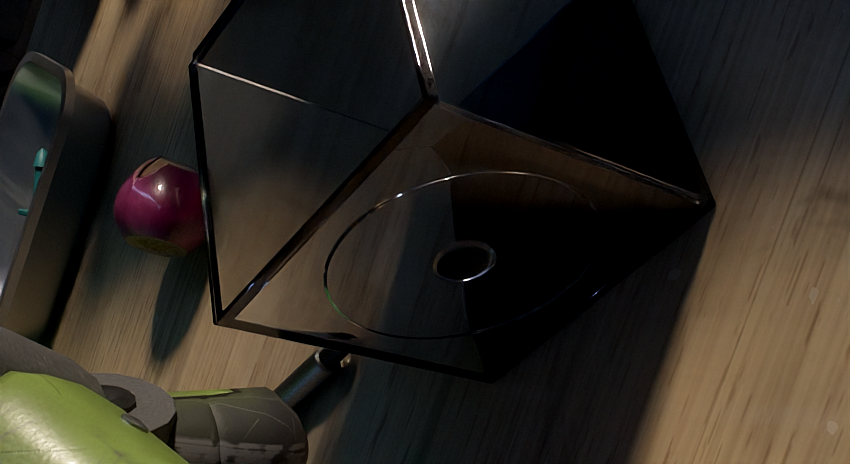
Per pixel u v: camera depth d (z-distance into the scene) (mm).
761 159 243
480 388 296
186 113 485
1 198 601
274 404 133
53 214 529
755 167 243
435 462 303
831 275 223
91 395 82
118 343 485
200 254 443
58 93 595
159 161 433
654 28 277
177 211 418
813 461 217
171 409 125
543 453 273
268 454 129
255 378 388
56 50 648
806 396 221
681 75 266
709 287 246
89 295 523
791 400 223
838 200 226
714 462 234
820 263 225
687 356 246
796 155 236
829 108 232
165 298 458
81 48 614
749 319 236
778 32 247
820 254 226
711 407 238
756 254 238
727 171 249
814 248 227
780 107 242
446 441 302
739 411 232
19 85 591
